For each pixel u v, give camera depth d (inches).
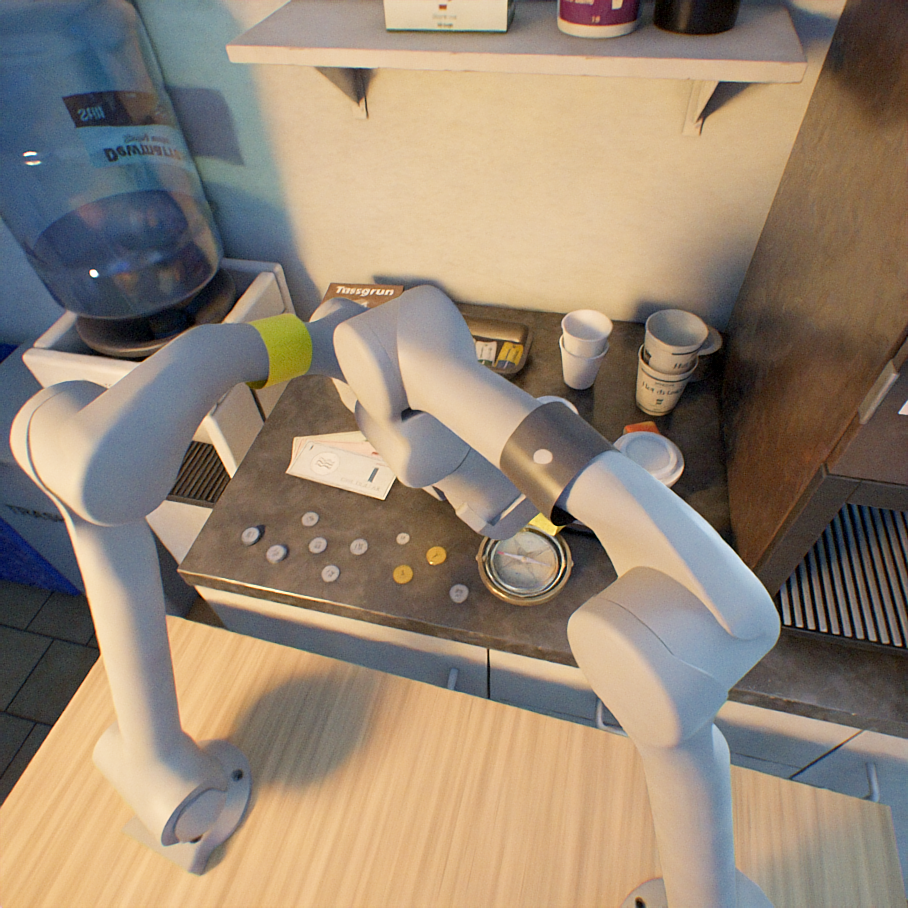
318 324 18.35
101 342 36.85
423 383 13.30
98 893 22.66
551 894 22.03
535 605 28.26
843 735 26.55
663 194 35.01
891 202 18.18
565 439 10.63
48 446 12.99
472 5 25.76
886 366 17.13
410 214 39.82
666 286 39.29
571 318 35.92
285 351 16.66
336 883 22.53
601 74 24.35
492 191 37.32
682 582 10.13
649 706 9.61
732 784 24.07
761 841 22.79
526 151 35.04
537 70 24.79
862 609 26.25
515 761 24.97
